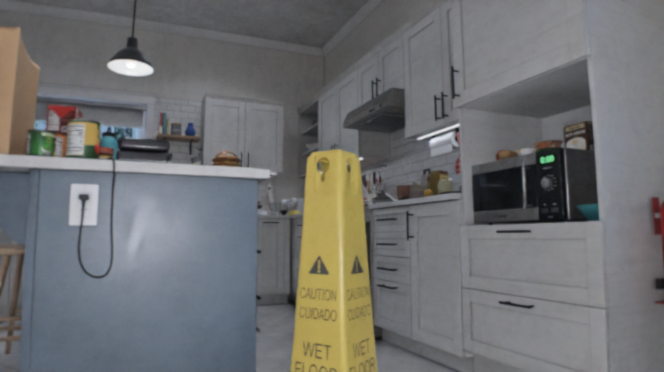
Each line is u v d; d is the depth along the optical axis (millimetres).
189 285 1309
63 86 4462
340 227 1070
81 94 4529
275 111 5005
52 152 1227
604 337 1478
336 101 4423
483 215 2122
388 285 2818
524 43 1873
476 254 2100
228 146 4764
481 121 2312
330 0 4455
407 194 2720
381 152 4017
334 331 1034
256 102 4924
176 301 1290
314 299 1078
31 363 1133
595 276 1523
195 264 1322
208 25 4972
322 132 4759
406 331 2605
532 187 1856
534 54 1822
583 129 1889
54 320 1164
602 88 1595
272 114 4992
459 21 2268
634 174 1616
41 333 1149
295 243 4537
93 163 1215
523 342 1812
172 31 4957
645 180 1639
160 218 1297
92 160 1215
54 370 1151
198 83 5028
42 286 1162
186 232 1321
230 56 5205
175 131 4721
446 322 2282
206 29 5058
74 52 4557
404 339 2738
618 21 1679
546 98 2108
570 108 2272
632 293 1546
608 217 1534
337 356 1020
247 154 4827
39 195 1182
